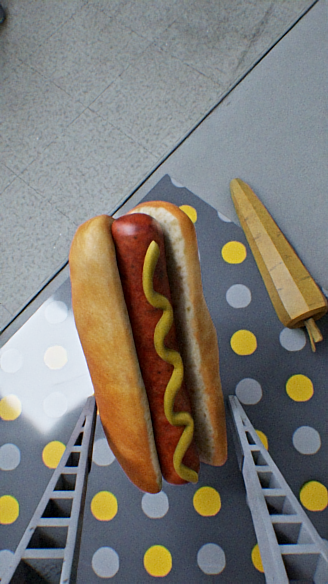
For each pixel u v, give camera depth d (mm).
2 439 335
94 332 211
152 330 213
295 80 393
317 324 331
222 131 387
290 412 317
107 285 197
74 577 172
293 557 174
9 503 322
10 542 314
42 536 183
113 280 196
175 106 1473
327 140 373
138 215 199
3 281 1371
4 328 361
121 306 202
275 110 387
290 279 312
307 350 327
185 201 372
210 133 388
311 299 305
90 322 210
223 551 297
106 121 1488
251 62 1487
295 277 312
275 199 364
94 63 1561
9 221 1426
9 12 1677
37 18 1651
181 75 1504
